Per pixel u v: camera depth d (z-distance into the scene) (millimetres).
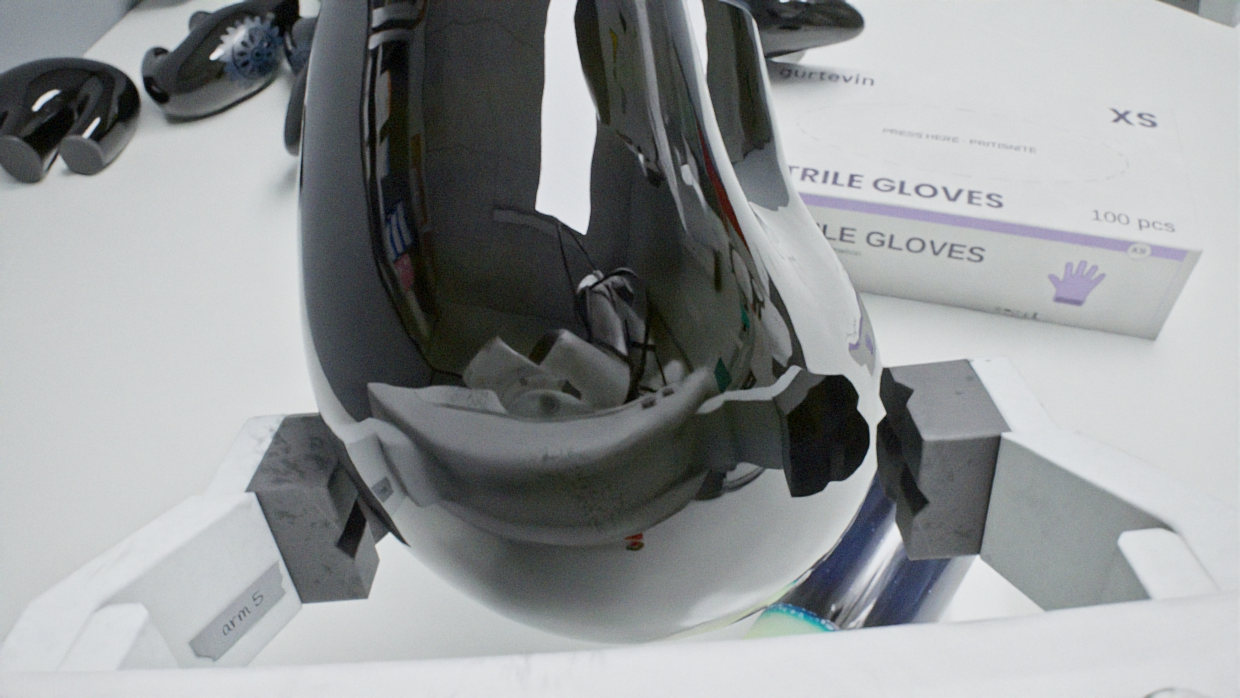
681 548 81
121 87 631
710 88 135
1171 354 439
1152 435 407
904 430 96
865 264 469
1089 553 83
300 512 94
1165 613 57
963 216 427
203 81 629
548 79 73
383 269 72
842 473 99
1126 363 437
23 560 407
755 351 79
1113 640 55
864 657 57
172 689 60
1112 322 445
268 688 59
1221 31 647
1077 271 429
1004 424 90
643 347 71
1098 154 450
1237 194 518
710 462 77
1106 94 597
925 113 484
